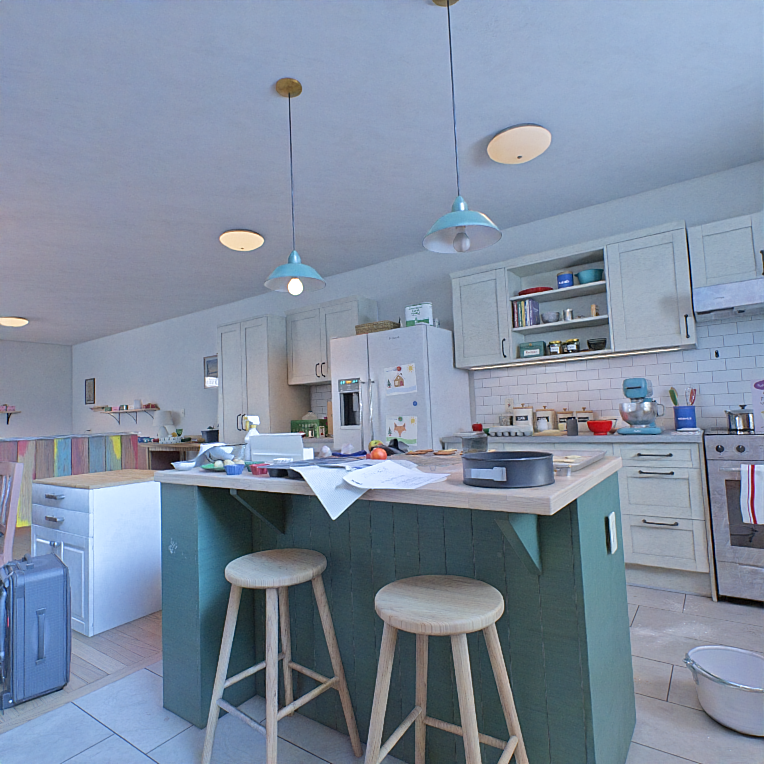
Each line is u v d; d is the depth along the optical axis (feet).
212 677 5.803
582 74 7.145
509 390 12.925
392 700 5.078
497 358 11.999
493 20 6.084
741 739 5.094
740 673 5.767
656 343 9.990
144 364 23.856
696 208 10.586
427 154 9.174
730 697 5.146
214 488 6.020
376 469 4.668
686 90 7.616
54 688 6.493
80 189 9.947
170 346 22.552
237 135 8.300
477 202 11.386
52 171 9.205
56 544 8.928
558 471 4.306
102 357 26.435
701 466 8.774
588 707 3.965
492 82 7.235
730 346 10.154
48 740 5.566
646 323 10.130
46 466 16.241
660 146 9.247
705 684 5.363
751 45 6.706
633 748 5.030
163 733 5.602
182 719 5.851
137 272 15.514
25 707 6.247
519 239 12.899
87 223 11.621
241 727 5.650
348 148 8.852
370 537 5.308
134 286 17.064
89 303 19.141
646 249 10.170
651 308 10.084
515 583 4.349
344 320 14.974
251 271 15.922
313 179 9.948
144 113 7.607
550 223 12.431
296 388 16.646
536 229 12.639
